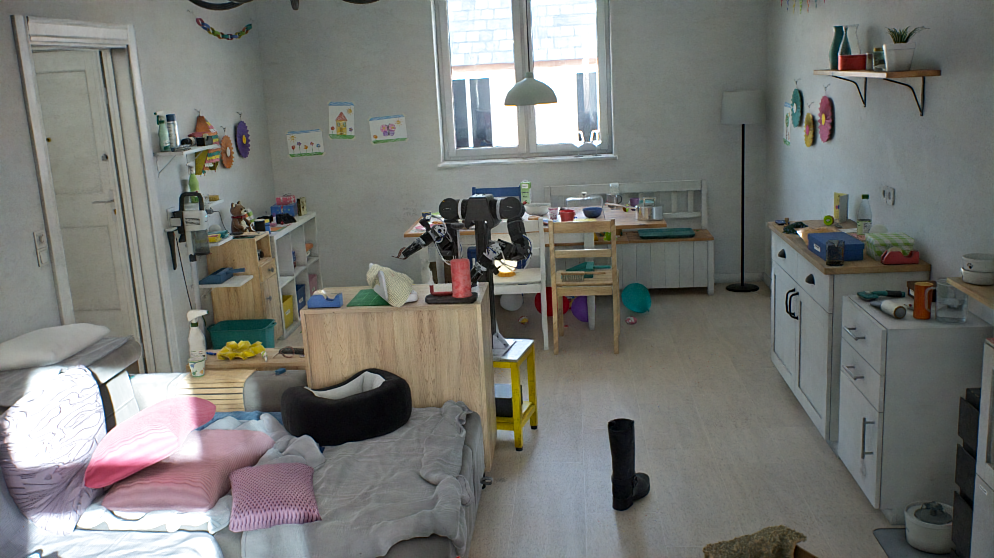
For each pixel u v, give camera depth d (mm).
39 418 2964
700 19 7251
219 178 6620
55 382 3174
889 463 3609
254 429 3705
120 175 5462
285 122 7694
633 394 5251
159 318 5645
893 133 4467
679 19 7263
